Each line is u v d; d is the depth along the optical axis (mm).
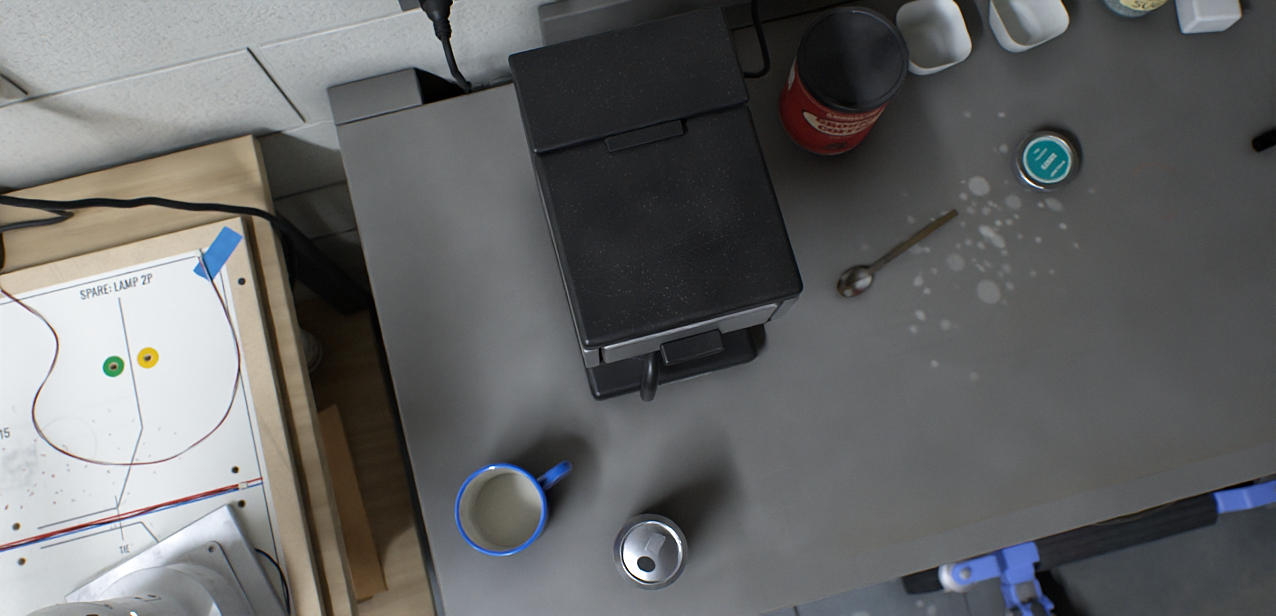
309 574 1047
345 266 1772
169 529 1054
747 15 1142
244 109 1125
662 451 1052
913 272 1090
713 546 1036
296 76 1083
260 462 1067
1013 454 1056
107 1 875
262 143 1220
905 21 1125
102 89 1009
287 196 1403
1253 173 1115
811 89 983
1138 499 1049
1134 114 1126
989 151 1116
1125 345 1079
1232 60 1139
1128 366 1075
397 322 1074
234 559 1034
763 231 786
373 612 1647
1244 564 1921
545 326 1075
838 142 1072
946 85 1130
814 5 1145
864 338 1077
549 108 792
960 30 1103
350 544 1483
